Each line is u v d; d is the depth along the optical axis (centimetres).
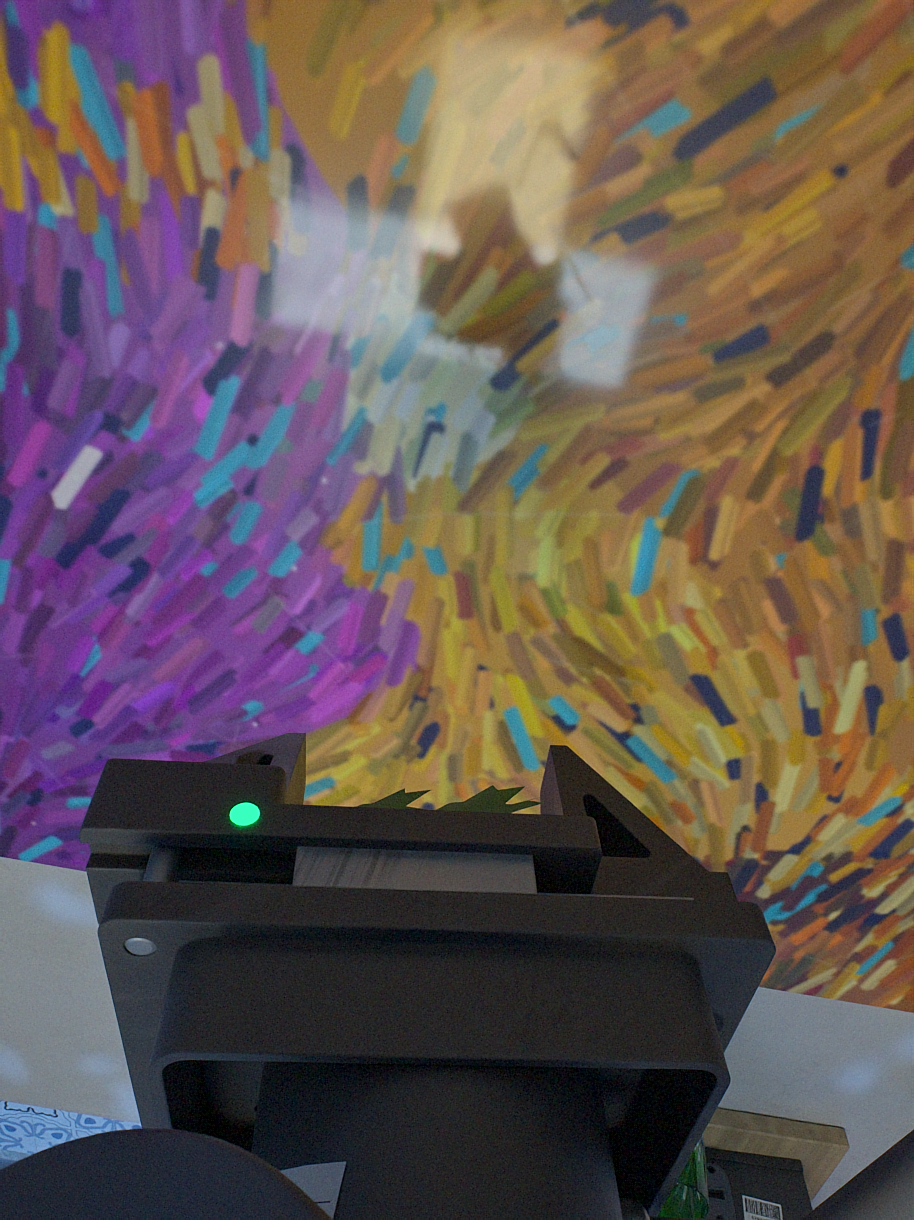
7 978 69.3
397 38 37.2
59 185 40.8
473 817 15.7
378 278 42.0
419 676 52.9
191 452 46.8
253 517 48.5
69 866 62.5
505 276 41.6
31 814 60.3
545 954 14.0
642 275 41.2
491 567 49.1
